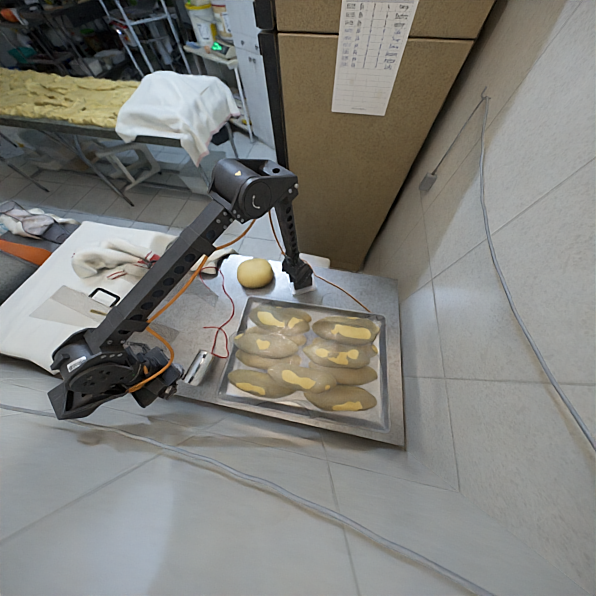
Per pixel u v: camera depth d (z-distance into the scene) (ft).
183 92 4.124
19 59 11.792
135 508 0.695
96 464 0.881
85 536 0.568
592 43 0.997
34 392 1.579
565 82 1.094
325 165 2.971
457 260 1.745
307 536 0.725
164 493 0.792
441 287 1.912
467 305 1.544
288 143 2.781
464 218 1.743
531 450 0.975
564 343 0.915
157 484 0.834
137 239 2.759
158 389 1.332
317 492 1.008
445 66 1.875
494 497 1.112
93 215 6.928
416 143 2.493
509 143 1.398
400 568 0.671
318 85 2.165
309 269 2.285
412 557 0.671
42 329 2.164
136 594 0.462
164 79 3.990
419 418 1.922
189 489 0.843
